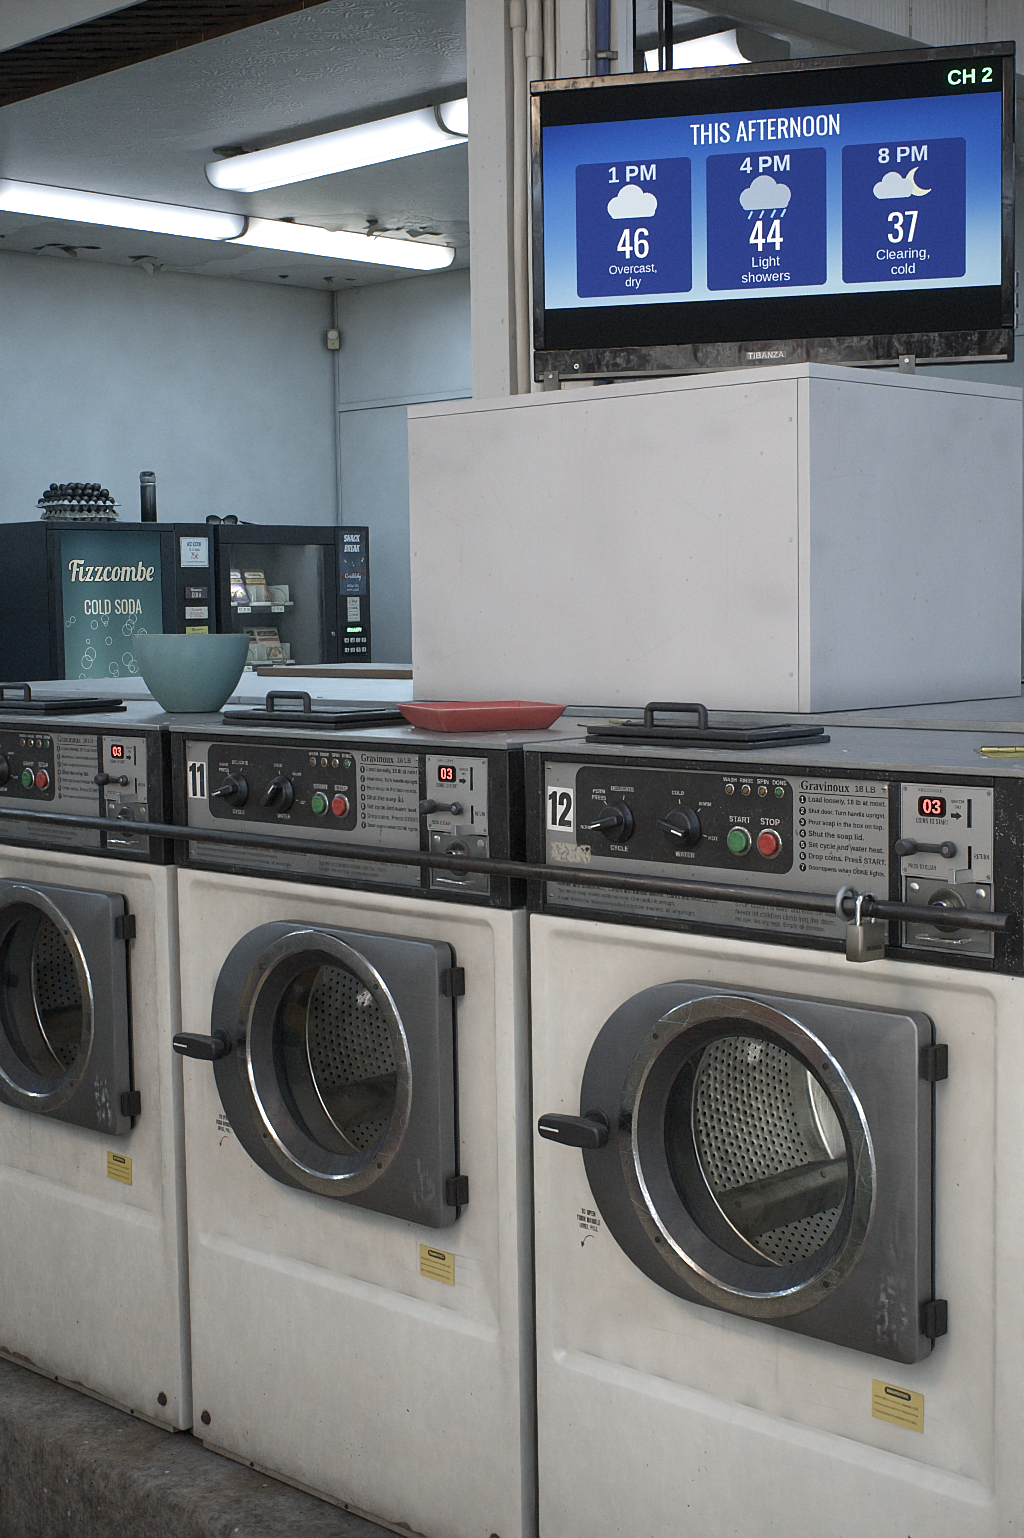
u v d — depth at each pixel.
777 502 2.709
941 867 2.040
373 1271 2.705
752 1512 2.269
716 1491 2.303
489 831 2.475
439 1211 2.556
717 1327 2.303
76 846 3.087
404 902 2.595
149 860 2.962
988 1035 2.035
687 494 2.813
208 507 10.345
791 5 4.285
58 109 6.817
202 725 2.894
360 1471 2.731
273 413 10.612
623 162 3.182
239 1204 2.895
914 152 3.066
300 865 2.737
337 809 2.667
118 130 7.130
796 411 2.678
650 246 3.181
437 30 5.943
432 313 10.354
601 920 2.378
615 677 2.926
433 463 3.152
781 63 3.103
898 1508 2.133
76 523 8.816
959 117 3.045
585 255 3.209
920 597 2.866
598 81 3.178
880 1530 2.151
